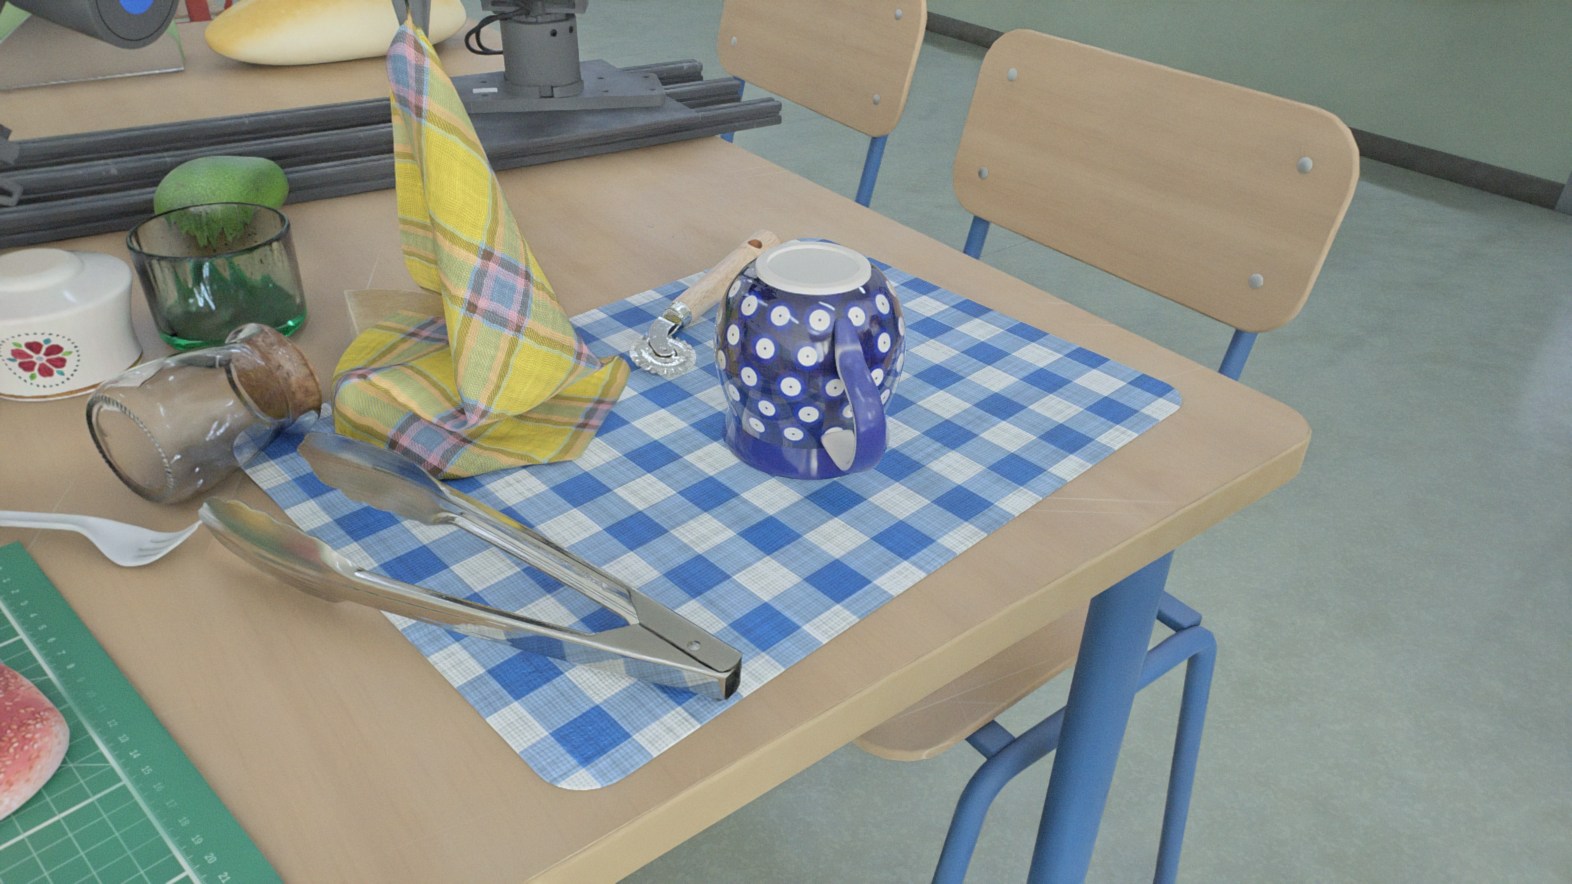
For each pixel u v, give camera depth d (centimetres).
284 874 35.8
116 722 40.4
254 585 47.1
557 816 37.8
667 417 59.0
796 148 329.7
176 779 38.4
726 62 145.9
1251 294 87.3
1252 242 86.8
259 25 106.7
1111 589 66.7
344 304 69.0
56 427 56.6
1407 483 192.4
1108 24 391.5
